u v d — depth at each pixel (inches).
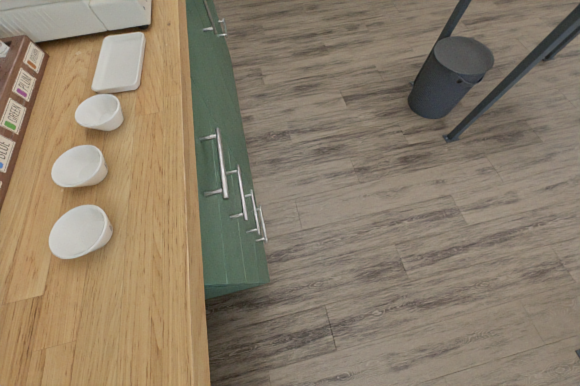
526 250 43.14
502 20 71.53
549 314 38.80
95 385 7.77
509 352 36.76
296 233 45.37
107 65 14.19
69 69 14.29
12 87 12.16
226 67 45.99
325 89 61.09
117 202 10.52
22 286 9.12
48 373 7.94
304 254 43.68
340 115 57.36
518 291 40.33
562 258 42.42
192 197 11.32
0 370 8.00
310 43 68.92
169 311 8.65
